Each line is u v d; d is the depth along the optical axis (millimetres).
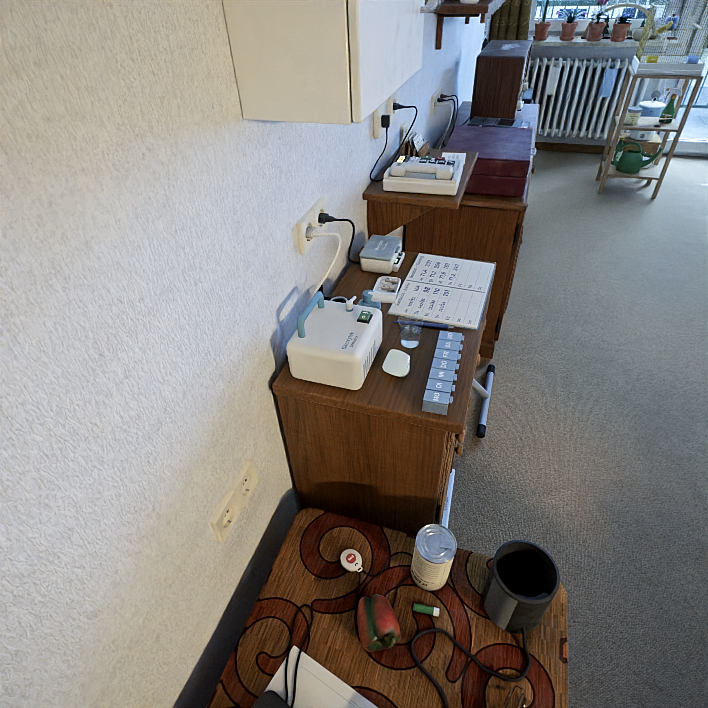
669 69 2943
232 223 724
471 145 1746
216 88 630
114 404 555
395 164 1281
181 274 630
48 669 531
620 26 3432
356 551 985
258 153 760
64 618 540
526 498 1610
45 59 405
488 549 1479
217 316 731
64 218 449
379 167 1432
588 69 3761
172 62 546
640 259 2777
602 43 3520
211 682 948
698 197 3404
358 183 1269
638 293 2513
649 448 1750
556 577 808
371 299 1009
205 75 604
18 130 394
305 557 988
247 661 847
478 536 1512
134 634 673
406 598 919
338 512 1193
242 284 785
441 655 843
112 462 569
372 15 618
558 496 1612
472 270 1216
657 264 2728
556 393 1978
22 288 422
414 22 821
